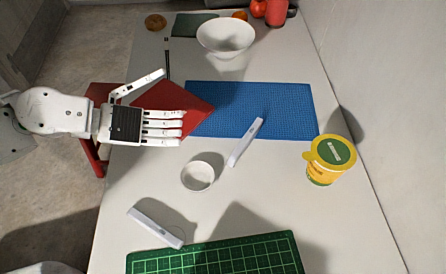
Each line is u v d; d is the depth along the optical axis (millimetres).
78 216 1422
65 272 918
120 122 561
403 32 551
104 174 1555
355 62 731
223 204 655
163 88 860
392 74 588
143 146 755
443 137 469
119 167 719
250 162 719
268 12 1016
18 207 1458
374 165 668
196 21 1081
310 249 593
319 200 656
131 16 2473
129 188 684
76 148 1666
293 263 575
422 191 521
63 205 1459
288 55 961
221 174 701
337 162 591
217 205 654
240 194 669
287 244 597
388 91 603
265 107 822
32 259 1308
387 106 609
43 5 2166
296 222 627
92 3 2585
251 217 636
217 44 969
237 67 931
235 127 782
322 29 928
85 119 501
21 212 1442
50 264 933
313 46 987
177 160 728
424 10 499
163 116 591
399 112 572
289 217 634
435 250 500
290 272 565
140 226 629
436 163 486
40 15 2118
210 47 946
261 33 1038
